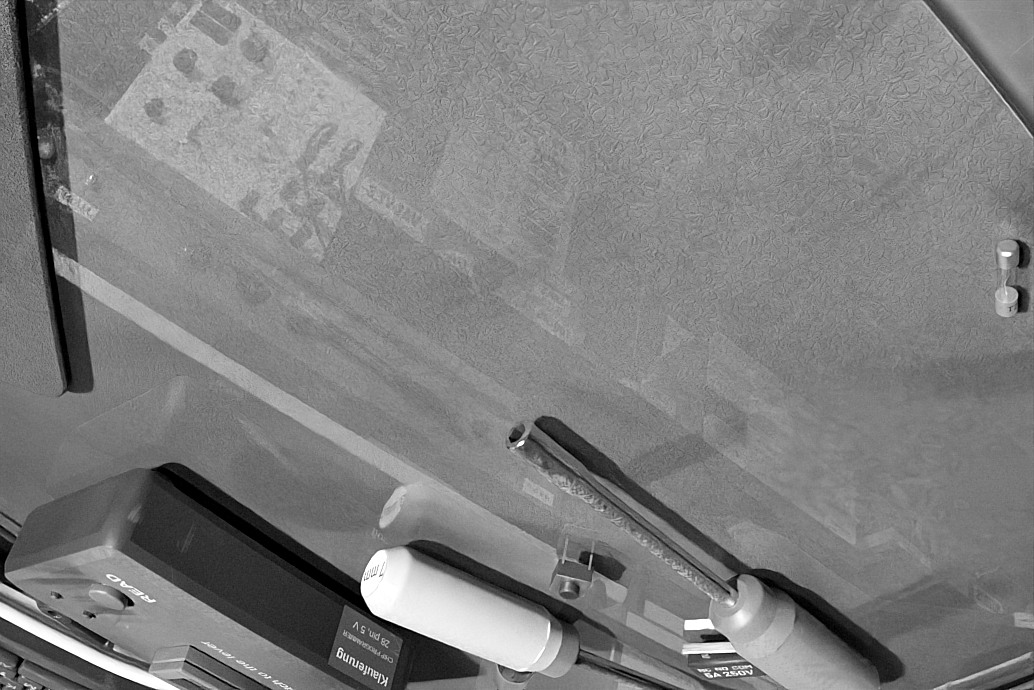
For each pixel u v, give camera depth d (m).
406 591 0.325
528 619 0.349
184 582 0.321
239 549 0.344
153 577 0.315
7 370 0.298
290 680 0.369
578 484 0.274
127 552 0.308
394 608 0.325
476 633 0.338
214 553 0.334
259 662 0.359
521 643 0.345
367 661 0.375
